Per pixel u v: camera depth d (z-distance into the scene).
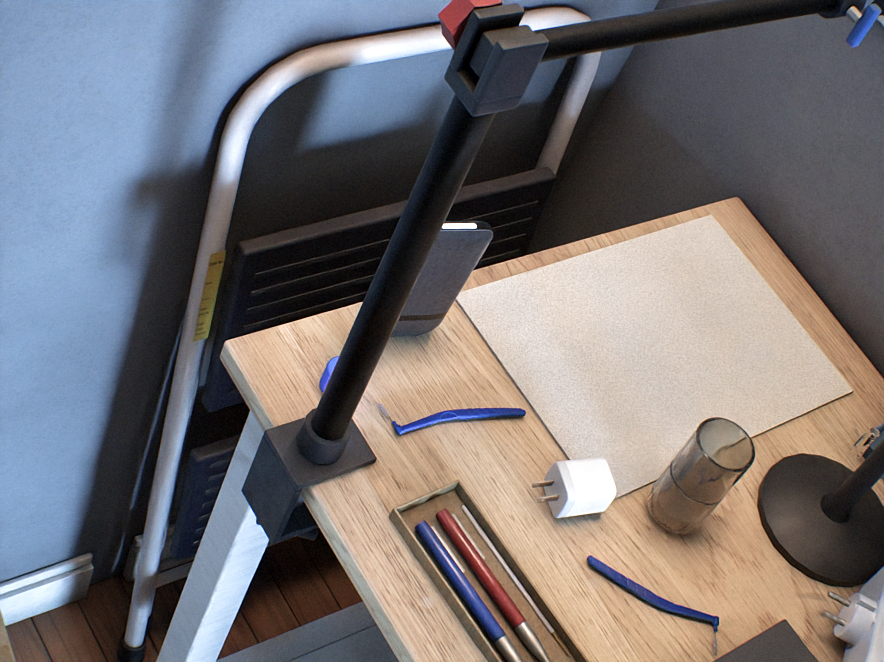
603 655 1.049
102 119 1.140
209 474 1.503
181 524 1.549
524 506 1.107
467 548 1.053
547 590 1.067
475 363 1.177
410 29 1.259
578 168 1.600
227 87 1.193
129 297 1.352
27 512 1.562
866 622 1.093
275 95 1.196
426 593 1.033
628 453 1.168
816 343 1.324
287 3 1.151
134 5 1.061
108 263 1.293
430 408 1.135
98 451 1.543
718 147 1.428
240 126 1.201
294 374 1.112
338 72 1.258
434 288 1.114
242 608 1.837
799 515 1.169
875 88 1.262
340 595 1.895
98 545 1.715
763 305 1.327
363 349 0.972
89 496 1.609
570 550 1.096
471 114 0.807
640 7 1.434
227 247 1.376
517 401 1.168
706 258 1.340
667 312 1.281
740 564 1.140
